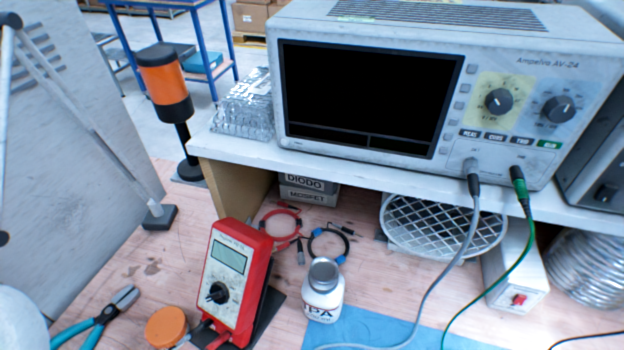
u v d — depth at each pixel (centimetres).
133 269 58.8
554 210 33.6
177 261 59.9
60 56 48.3
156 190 74.9
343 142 37.6
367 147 37.1
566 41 25.8
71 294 57.7
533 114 29.2
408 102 31.9
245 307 42.5
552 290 54.9
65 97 50.2
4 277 46.3
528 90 28.0
